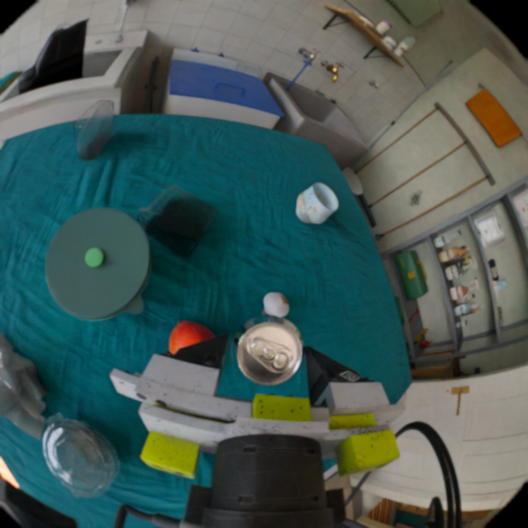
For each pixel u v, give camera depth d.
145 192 0.383
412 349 1.287
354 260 0.600
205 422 0.085
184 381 0.105
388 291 0.646
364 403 0.104
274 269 0.459
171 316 0.338
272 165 0.577
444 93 0.812
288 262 0.482
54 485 0.104
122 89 0.402
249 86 0.750
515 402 0.241
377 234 1.739
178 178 0.427
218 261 0.408
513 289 0.694
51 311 0.241
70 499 0.105
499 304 0.810
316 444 0.079
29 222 0.249
